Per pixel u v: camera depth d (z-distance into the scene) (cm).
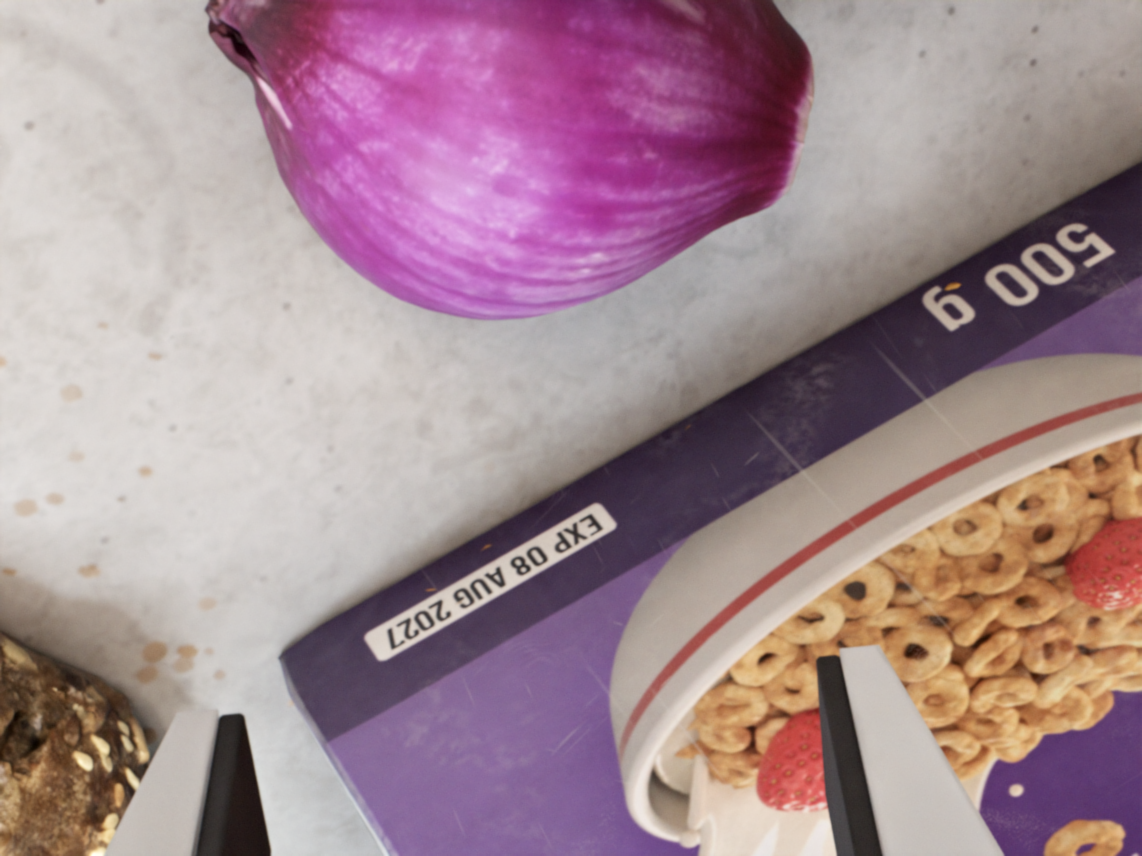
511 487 46.5
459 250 36.4
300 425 43.4
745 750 42.5
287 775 47.9
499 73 35.0
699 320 46.3
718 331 46.7
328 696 44.9
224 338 41.7
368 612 46.0
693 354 46.7
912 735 21.1
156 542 43.4
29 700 42.2
